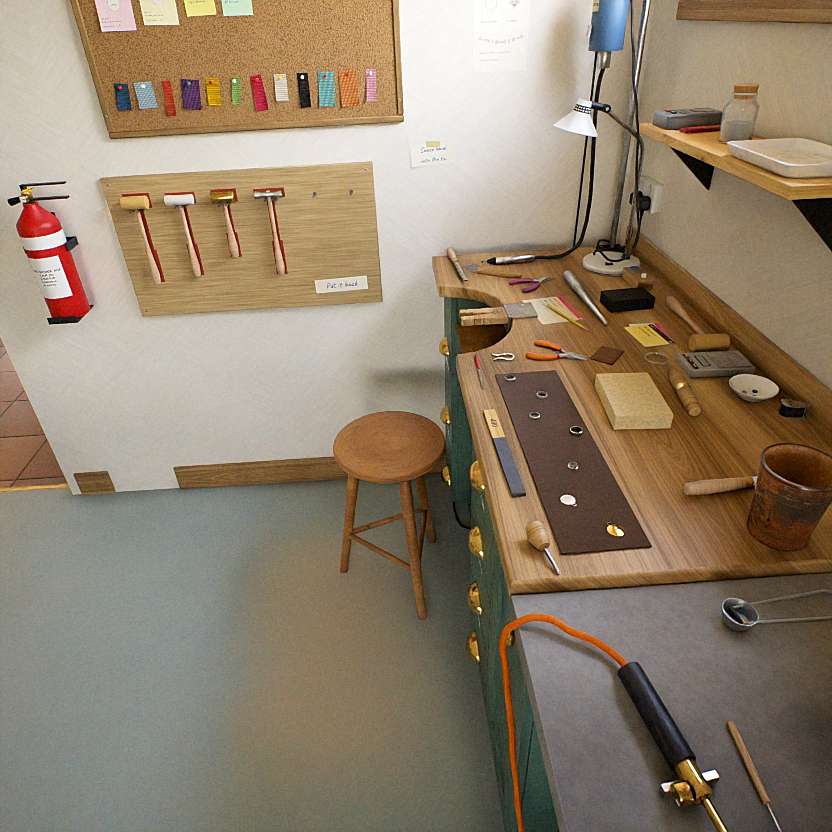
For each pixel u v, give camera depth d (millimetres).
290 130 1735
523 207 1888
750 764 610
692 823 575
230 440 2325
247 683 1708
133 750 1563
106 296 1983
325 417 2287
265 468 2393
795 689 681
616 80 1704
